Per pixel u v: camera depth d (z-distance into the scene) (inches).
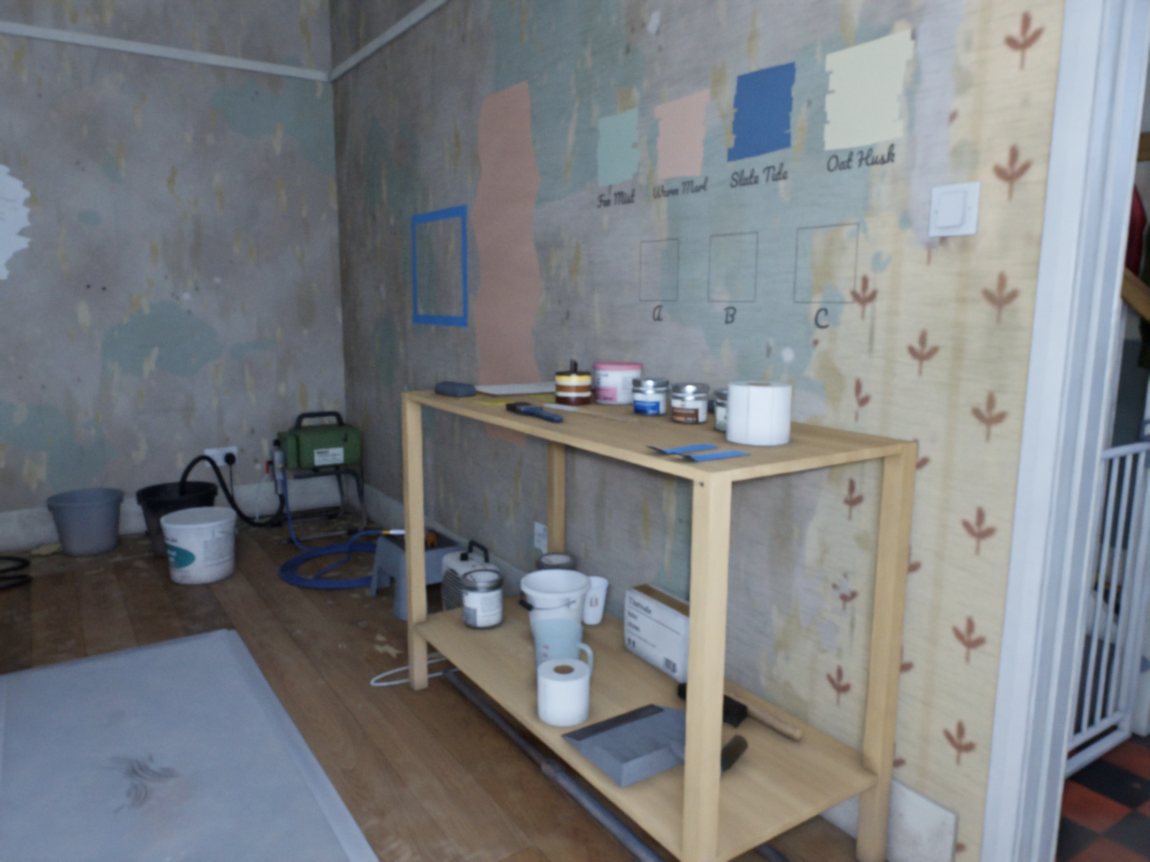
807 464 51.03
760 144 68.07
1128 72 47.12
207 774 73.29
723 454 51.68
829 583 66.00
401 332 137.86
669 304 79.53
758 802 57.10
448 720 83.15
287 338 158.26
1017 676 53.07
